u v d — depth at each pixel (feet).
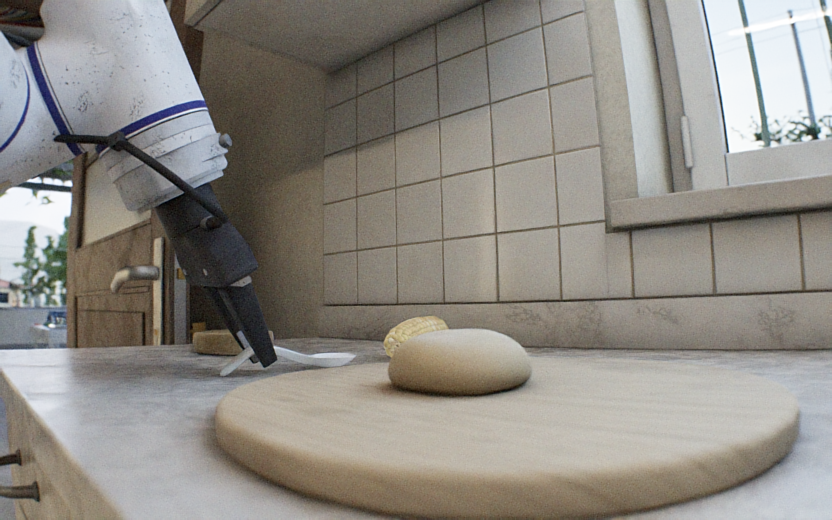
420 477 0.451
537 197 2.305
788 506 0.389
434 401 0.781
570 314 2.121
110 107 1.139
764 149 2.097
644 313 1.903
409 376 0.851
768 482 0.455
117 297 3.554
